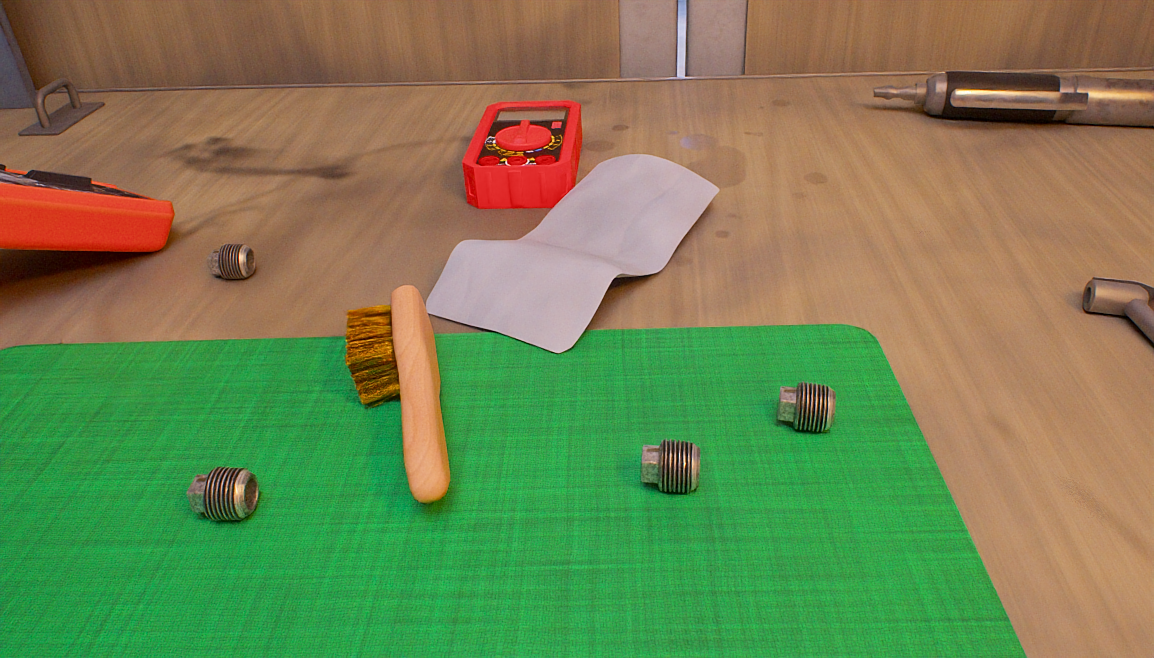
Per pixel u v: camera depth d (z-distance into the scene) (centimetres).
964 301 48.5
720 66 87.0
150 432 41.5
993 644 29.8
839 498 35.9
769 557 33.4
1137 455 37.6
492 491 37.1
